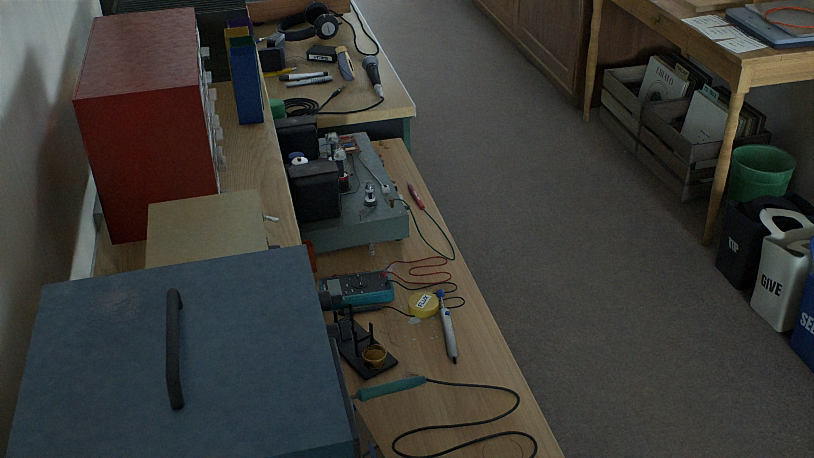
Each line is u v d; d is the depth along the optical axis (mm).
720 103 3286
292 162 1721
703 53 2815
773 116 3358
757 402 2349
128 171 989
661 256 2963
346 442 563
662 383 2425
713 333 2605
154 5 1460
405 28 5030
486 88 4244
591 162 3559
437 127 3881
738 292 2776
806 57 2599
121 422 582
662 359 2512
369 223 1661
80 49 1462
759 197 2766
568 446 2235
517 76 4365
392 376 1379
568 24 3869
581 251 3003
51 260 1037
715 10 2933
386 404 1325
